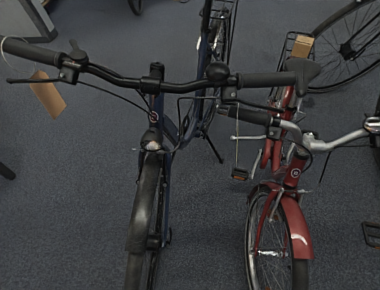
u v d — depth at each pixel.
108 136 1.823
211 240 1.245
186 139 1.156
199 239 1.255
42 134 1.923
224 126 1.749
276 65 2.145
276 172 0.994
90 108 2.066
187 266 1.181
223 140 1.665
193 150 1.639
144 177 0.682
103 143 1.782
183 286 1.129
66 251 1.301
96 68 0.535
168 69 2.314
